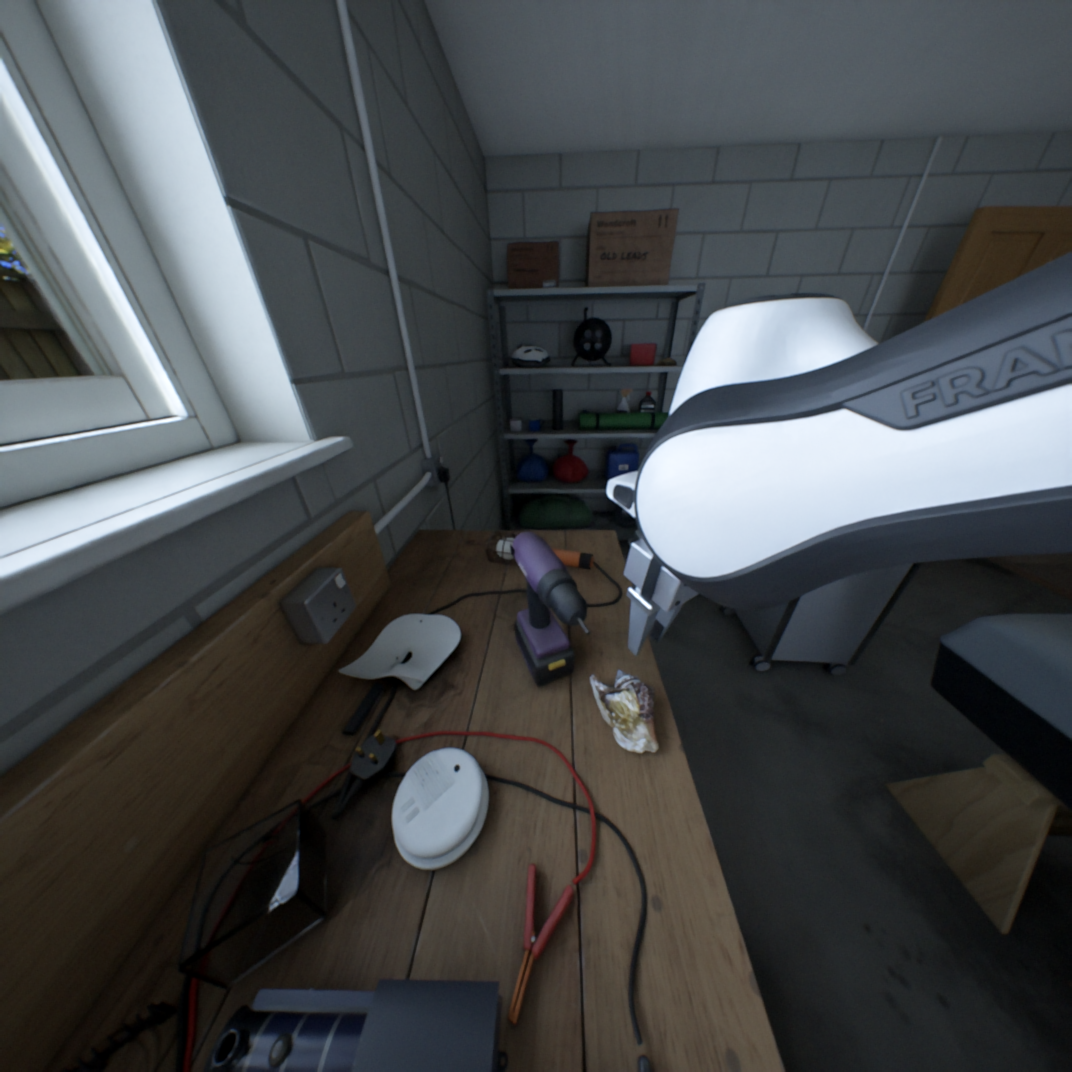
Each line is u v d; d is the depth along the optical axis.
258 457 0.497
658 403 2.468
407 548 0.918
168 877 0.328
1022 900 0.909
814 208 1.932
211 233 0.450
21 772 0.255
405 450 0.937
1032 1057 0.710
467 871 0.344
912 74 1.363
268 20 0.491
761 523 0.111
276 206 0.505
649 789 0.406
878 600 1.316
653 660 0.574
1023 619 0.825
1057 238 1.771
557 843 0.363
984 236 1.742
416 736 0.462
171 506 0.337
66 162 0.381
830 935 0.862
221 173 0.423
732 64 1.301
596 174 1.897
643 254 1.749
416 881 0.338
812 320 0.173
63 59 0.378
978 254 1.779
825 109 1.556
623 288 1.772
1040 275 0.064
